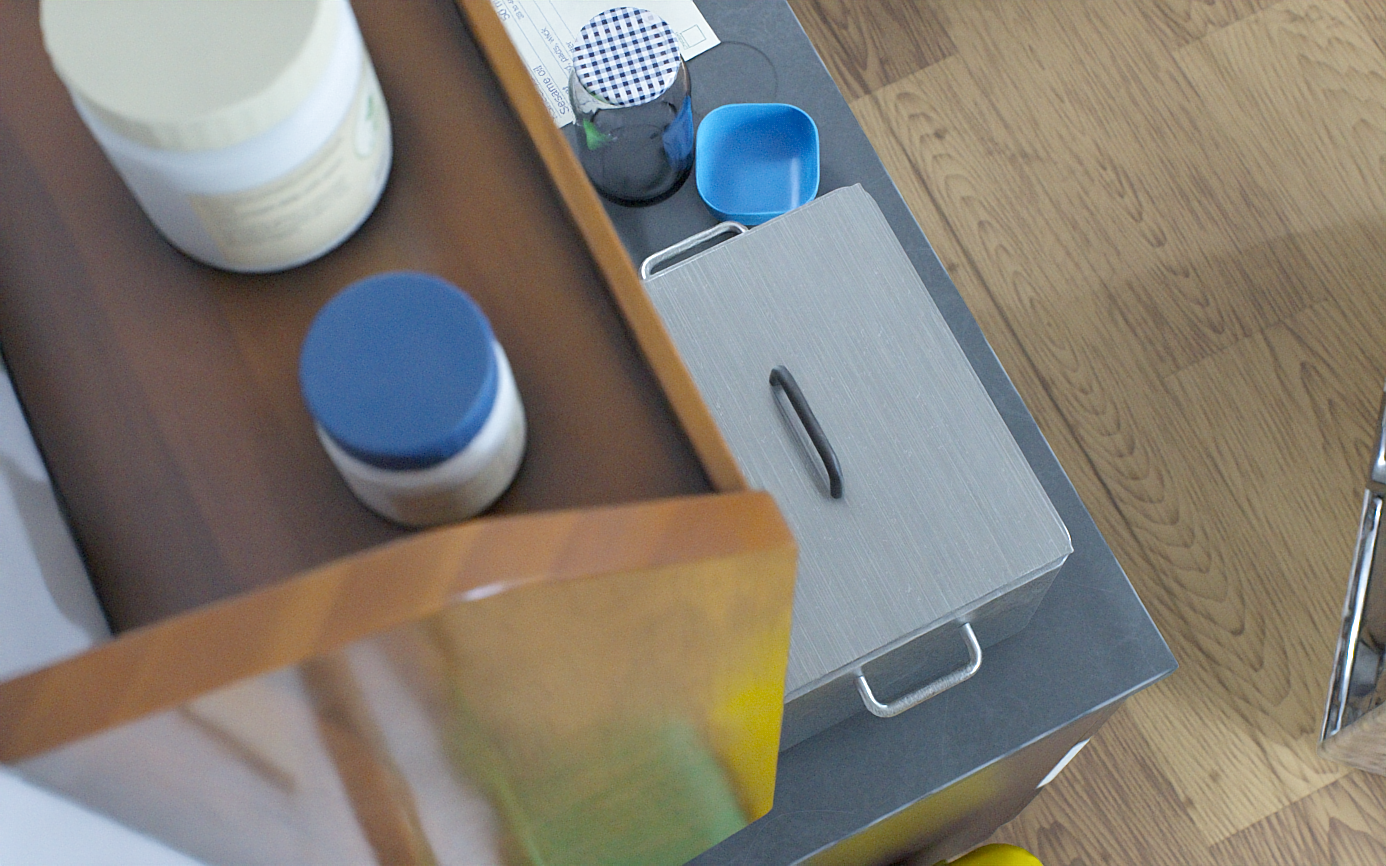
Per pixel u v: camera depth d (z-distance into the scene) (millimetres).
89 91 546
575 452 615
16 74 667
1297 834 2242
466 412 545
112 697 430
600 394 622
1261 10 2606
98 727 426
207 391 626
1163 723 2290
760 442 1307
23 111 662
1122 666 1456
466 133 655
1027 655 1460
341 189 612
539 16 1655
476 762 626
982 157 2544
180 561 607
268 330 632
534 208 645
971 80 2583
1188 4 2612
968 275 2488
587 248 625
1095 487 2389
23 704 423
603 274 618
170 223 613
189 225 606
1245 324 2456
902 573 1274
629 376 624
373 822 634
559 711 618
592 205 624
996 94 2575
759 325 1336
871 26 2614
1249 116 2554
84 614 580
